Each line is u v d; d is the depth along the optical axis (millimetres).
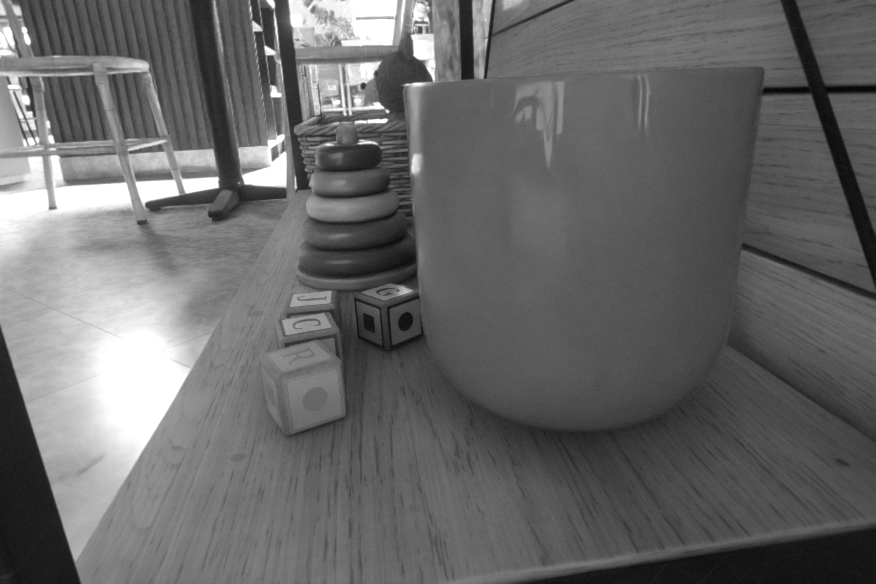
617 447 267
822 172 300
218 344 403
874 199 271
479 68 1433
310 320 344
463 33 1031
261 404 321
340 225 491
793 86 315
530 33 759
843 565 201
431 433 285
